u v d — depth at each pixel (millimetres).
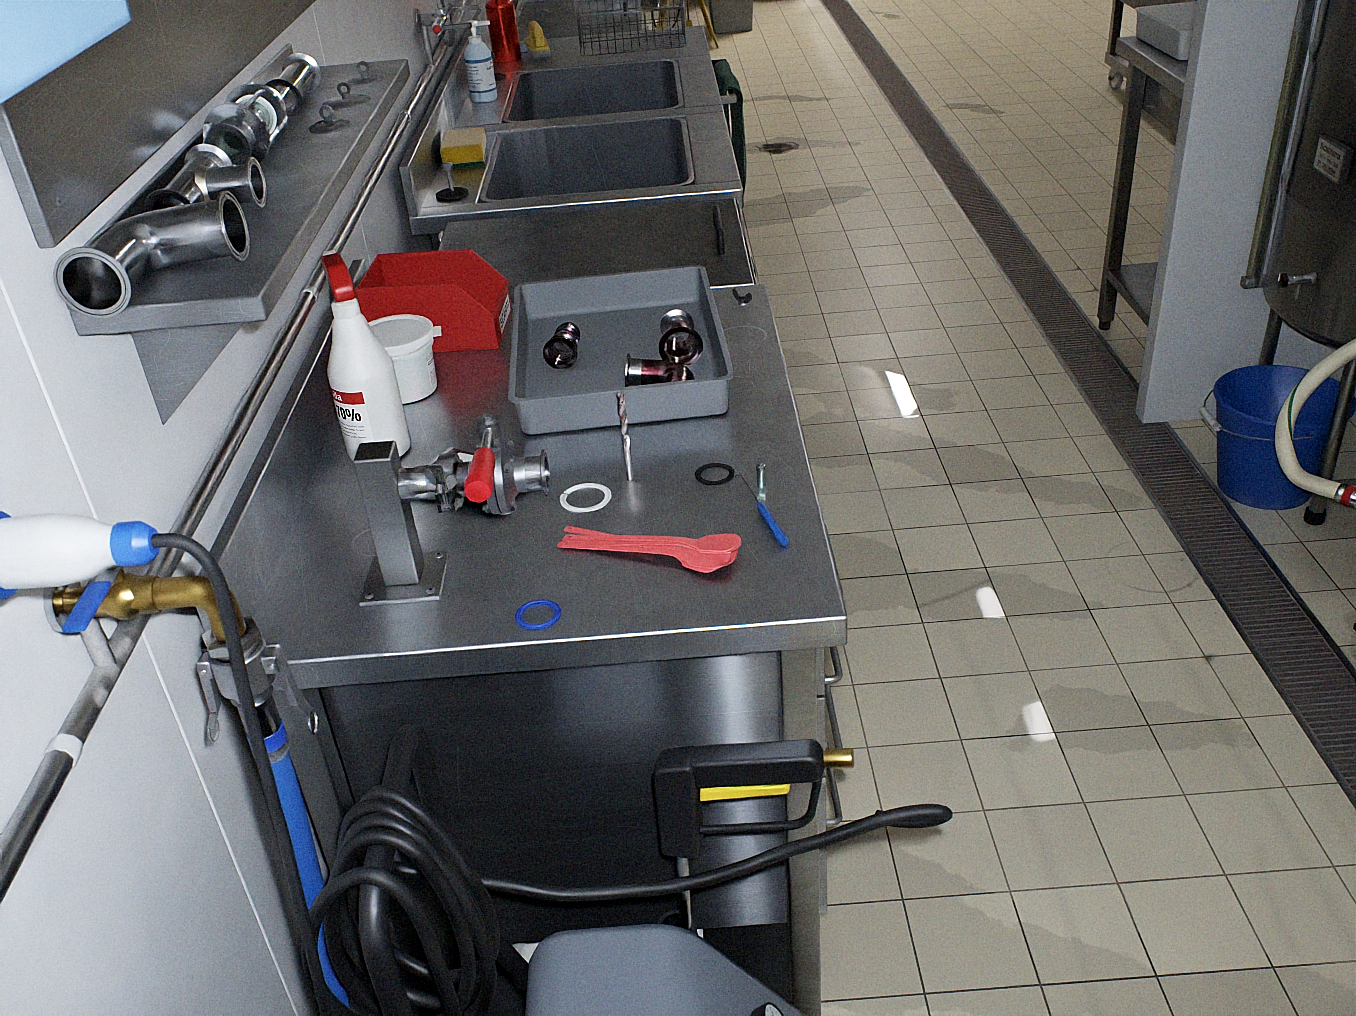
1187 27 3323
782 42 7164
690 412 1632
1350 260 2517
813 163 5287
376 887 1004
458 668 1286
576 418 1622
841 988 1922
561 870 1567
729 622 1272
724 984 1368
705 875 1198
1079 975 1909
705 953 1374
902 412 3424
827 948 1985
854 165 5224
